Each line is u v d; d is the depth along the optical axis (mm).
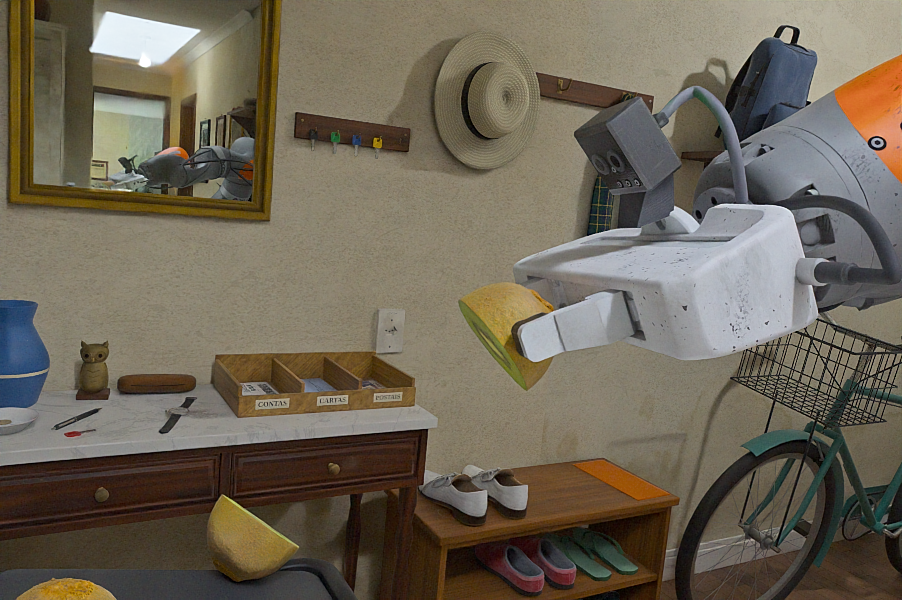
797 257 296
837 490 2376
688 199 2368
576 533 2265
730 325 283
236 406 1469
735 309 283
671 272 287
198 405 1519
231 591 433
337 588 456
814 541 2394
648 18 2169
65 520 1272
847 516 2548
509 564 1942
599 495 2011
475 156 1928
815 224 354
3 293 1482
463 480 1852
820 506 2351
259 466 1418
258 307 1738
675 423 2508
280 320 1769
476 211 1988
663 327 292
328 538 1928
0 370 1350
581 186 2149
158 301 1627
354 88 1766
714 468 2645
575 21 2045
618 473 2191
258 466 1417
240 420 1446
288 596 442
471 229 1989
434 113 1880
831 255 354
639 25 2157
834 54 2596
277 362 1683
